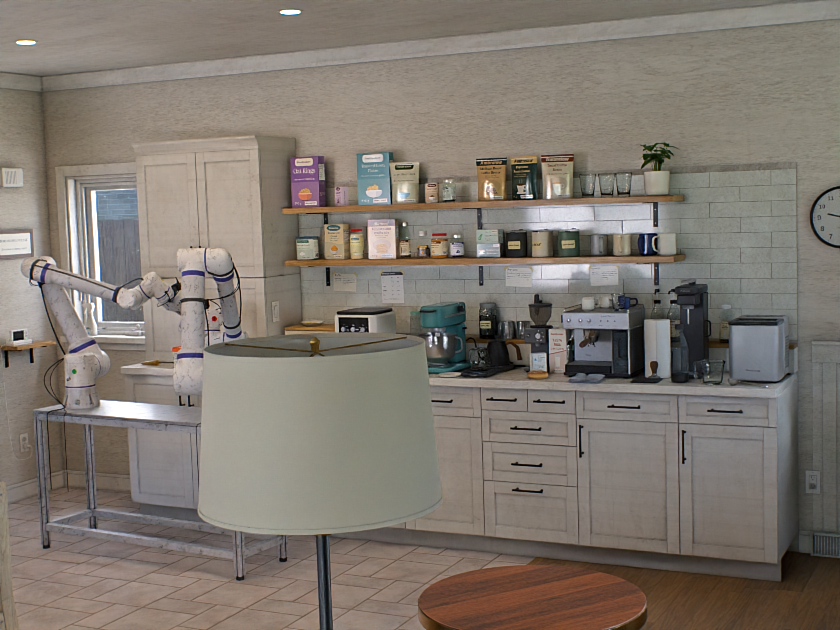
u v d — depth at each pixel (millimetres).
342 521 1748
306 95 7170
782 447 5716
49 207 8090
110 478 8057
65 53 6883
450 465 6320
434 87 6812
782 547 5740
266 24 6060
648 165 6331
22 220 7882
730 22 6064
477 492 6259
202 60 7381
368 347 2065
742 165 6118
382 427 1776
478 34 6598
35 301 7993
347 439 1751
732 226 6165
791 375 5948
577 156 6491
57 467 8190
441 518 6371
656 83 6274
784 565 5955
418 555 6330
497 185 6558
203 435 1858
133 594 5832
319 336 2078
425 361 1887
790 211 6036
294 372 1742
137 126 7719
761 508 5648
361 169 6892
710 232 6215
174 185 7156
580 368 6110
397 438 1793
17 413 7857
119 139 7790
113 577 6118
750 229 6128
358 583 5890
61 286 6852
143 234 7276
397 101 6919
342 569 6127
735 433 5660
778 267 6086
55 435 8170
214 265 6225
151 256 7276
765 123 6058
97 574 6179
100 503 7711
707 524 5764
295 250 7239
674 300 6260
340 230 6998
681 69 6213
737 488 5687
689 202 6248
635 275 6405
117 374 7970
